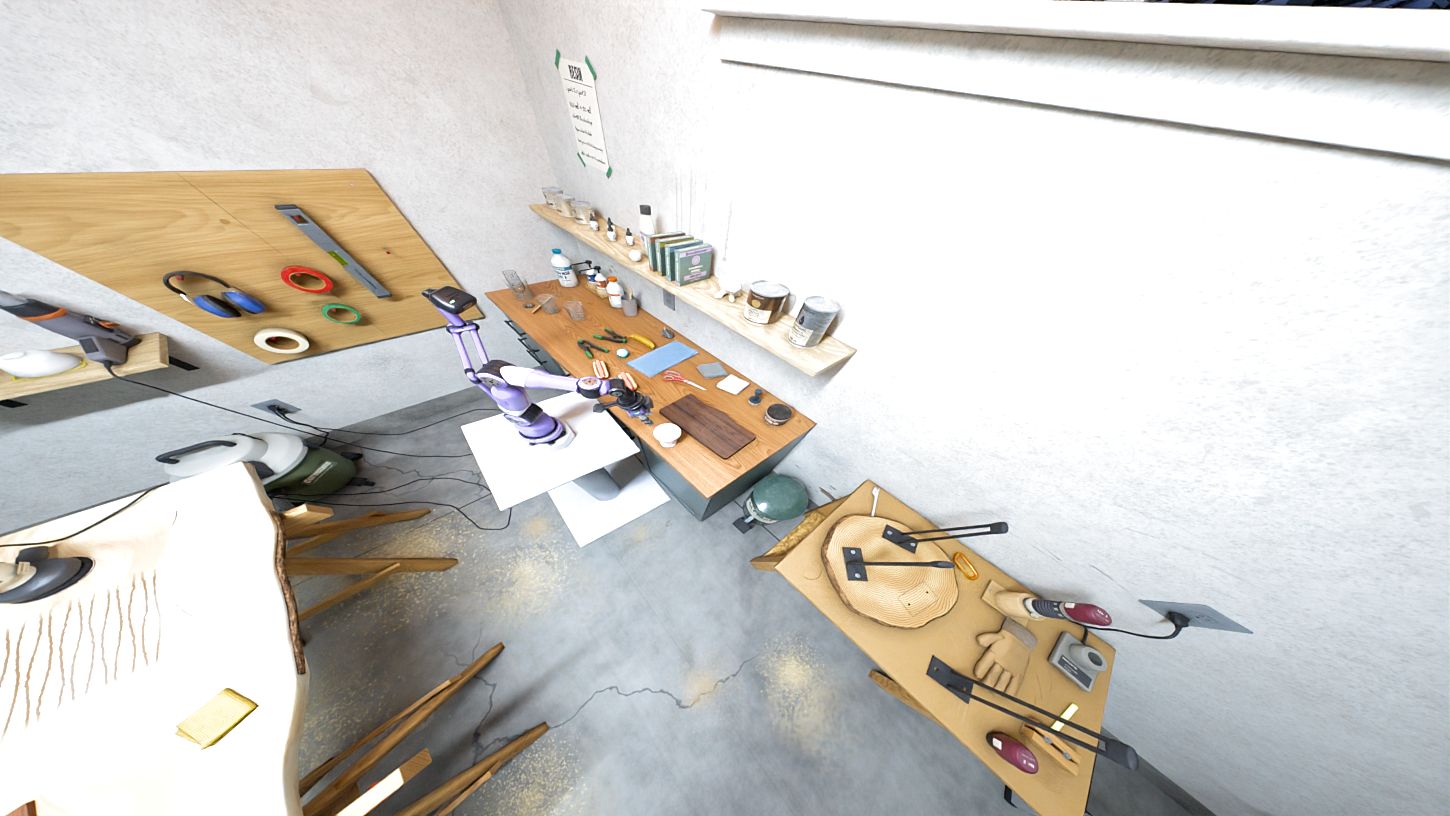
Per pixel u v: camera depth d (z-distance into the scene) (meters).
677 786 1.069
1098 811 1.140
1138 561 0.700
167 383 1.169
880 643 0.833
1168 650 0.791
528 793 1.024
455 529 1.541
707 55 0.646
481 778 0.885
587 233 1.194
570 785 1.045
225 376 1.251
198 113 0.818
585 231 1.205
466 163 1.188
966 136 0.471
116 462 1.257
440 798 0.794
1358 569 0.478
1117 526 0.683
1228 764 0.892
